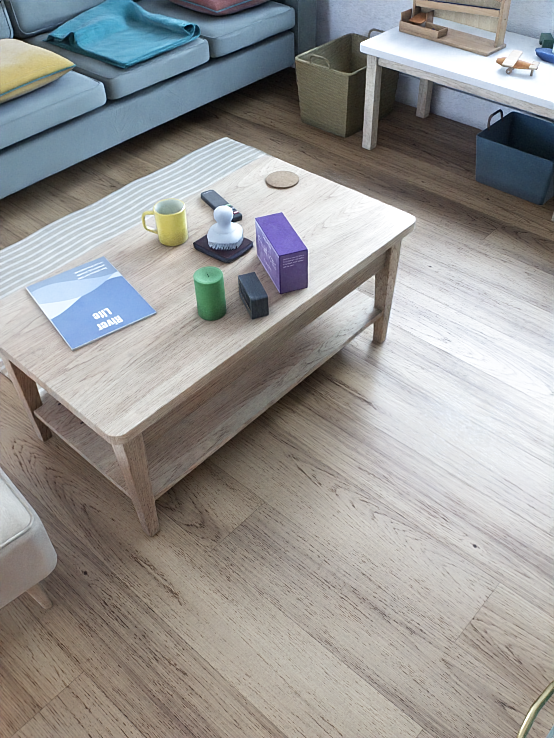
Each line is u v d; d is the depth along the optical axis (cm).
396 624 152.8
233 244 177.0
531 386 202.8
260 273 172.8
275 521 172.6
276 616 155.0
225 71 310.8
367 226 186.4
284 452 187.9
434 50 269.8
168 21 284.5
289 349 197.3
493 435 190.2
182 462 169.8
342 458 186.0
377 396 201.6
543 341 216.3
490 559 163.5
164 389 145.4
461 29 286.3
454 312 227.1
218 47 297.8
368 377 207.1
